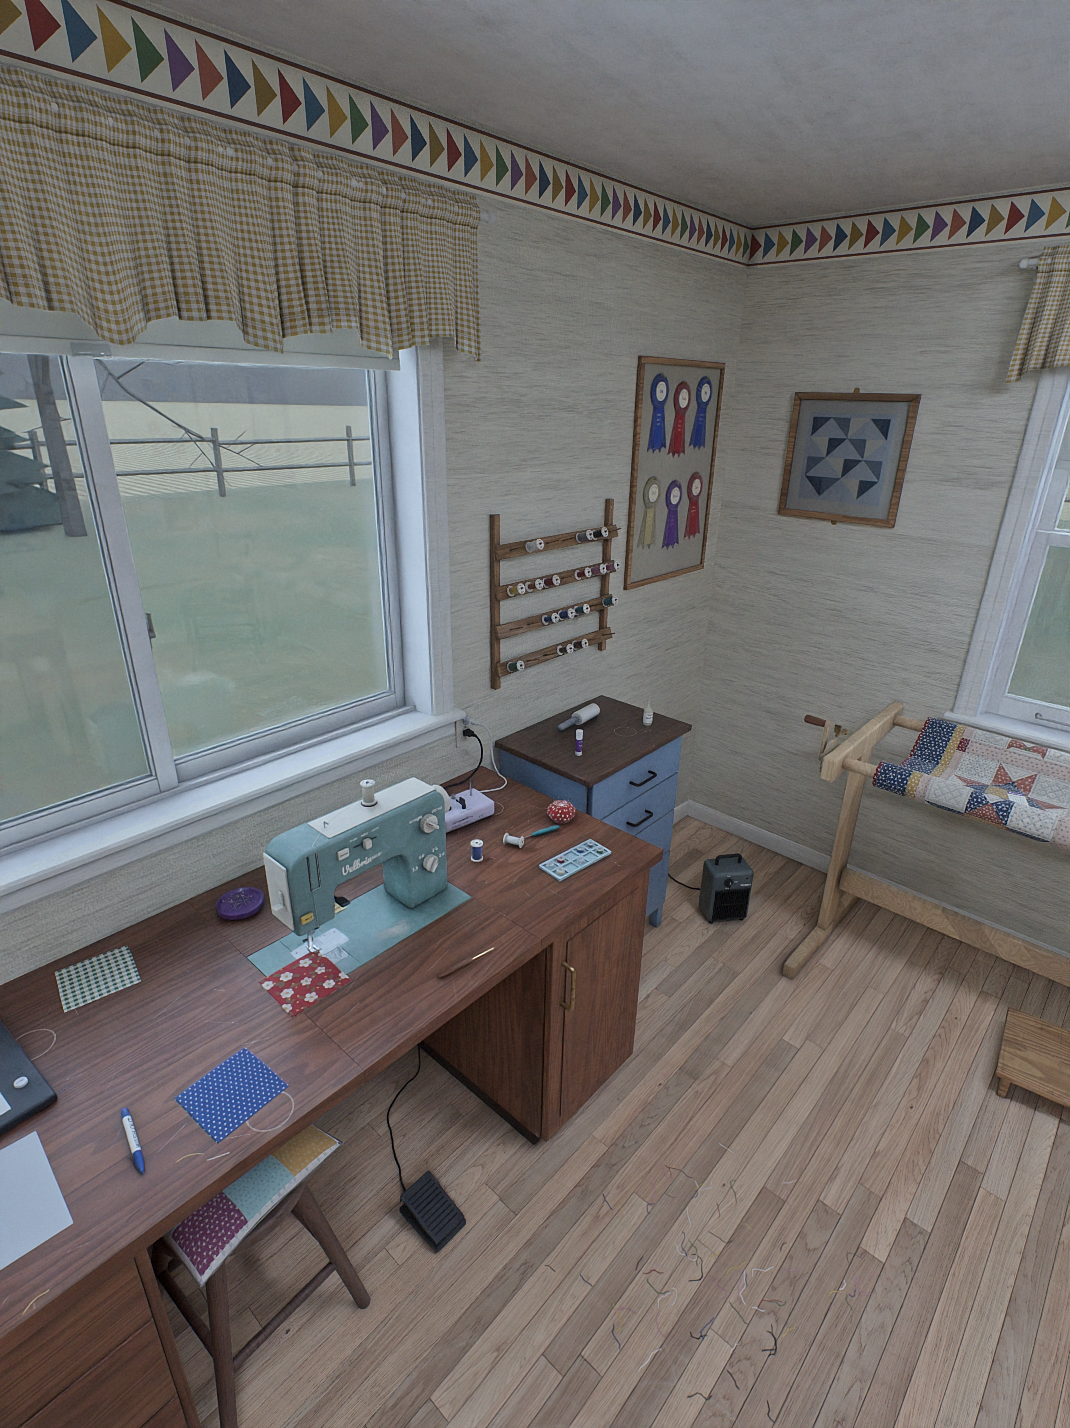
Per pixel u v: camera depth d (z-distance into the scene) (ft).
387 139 4.964
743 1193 5.993
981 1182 6.128
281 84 4.392
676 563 9.146
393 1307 5.195
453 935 5.071
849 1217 5.835
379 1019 4.379
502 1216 5.785
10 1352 2.999
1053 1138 6.502
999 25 3.878
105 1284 3.251
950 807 6.646
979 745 7.679
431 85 4.803
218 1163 3.546
